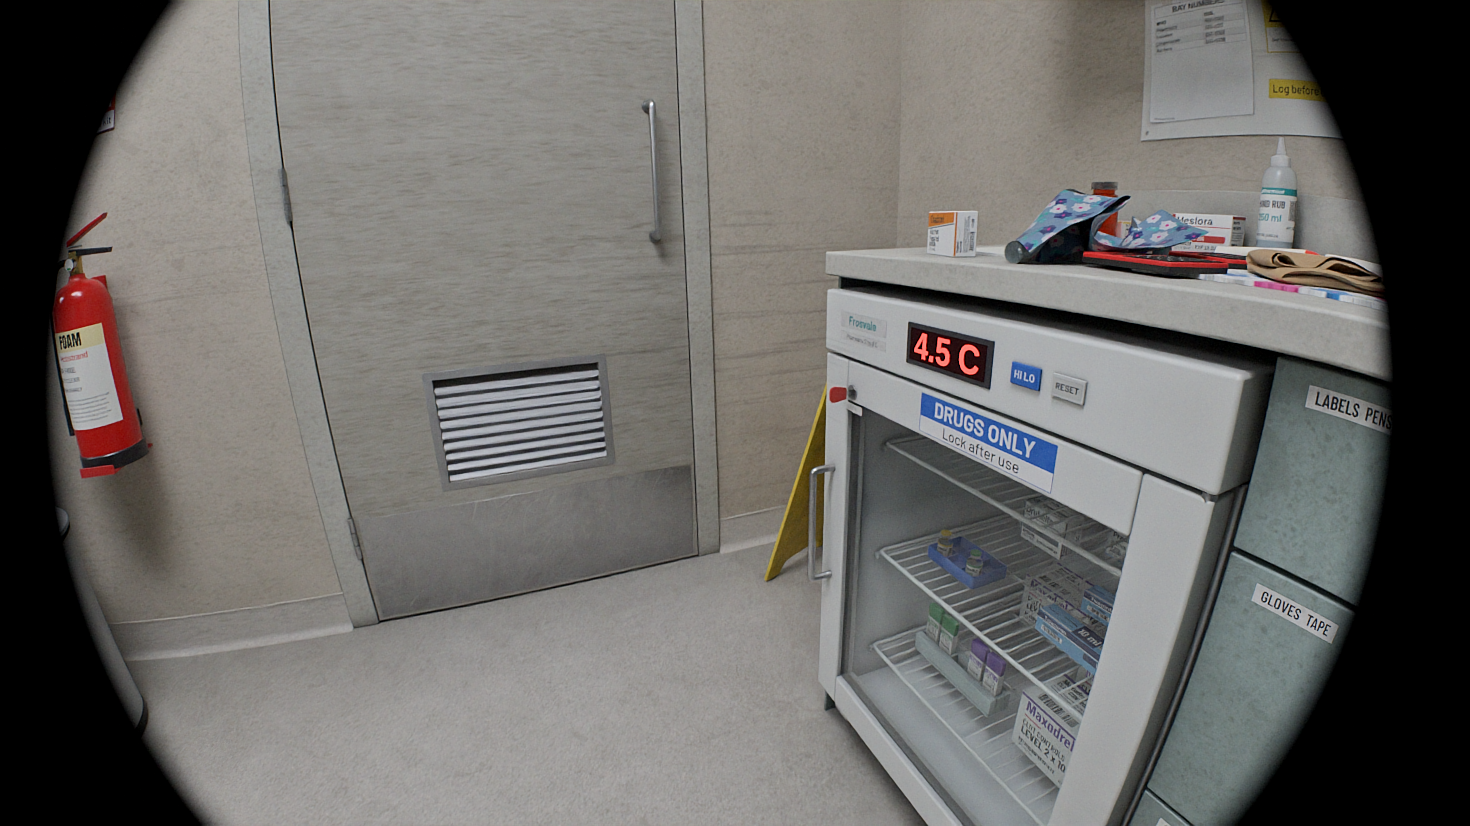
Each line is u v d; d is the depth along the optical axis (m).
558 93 1.269
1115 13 0.962
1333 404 0.330
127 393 1.028
